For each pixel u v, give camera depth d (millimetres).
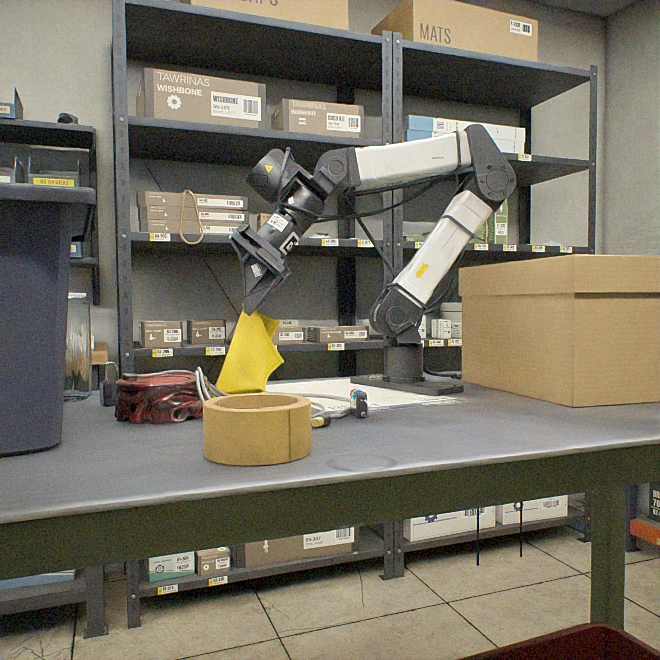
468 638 1844
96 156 2249
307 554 2153
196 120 1951
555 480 574
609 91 3061
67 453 559
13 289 533
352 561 2402
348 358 2605
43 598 1817
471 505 541
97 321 2274
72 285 2238
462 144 928
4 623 1955
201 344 2088
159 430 658
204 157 2280
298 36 2080
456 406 794
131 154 2225
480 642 1822
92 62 2230
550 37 2955
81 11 2210
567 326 780
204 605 2061
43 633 1893
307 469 498
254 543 2088
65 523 422
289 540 2128
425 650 1782
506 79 2498
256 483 460
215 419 518
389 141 2166
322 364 2604
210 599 2102
